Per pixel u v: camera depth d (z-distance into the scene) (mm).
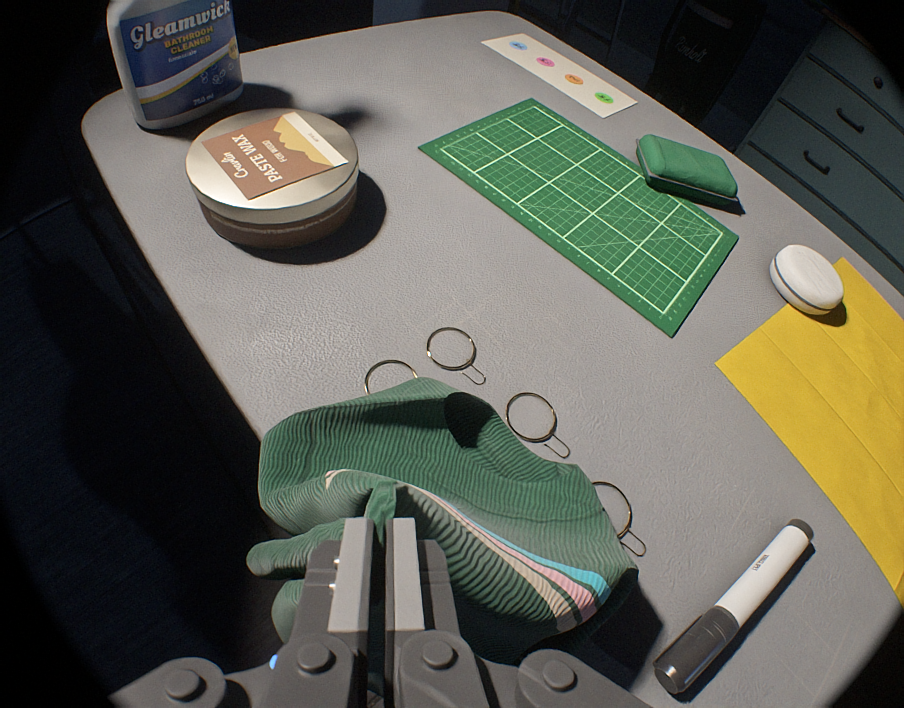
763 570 223
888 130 1178
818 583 240
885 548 261
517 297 314
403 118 407
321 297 280
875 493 284
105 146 318
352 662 62
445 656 64
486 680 67
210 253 282
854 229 1424
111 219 1172
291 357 254
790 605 230
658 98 1738
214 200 258
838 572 246
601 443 264
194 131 345
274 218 269
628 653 204
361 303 284
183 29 290
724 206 441
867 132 1237
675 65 1689
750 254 405
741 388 310
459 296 304
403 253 315
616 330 316
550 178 396
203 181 264
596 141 451
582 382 285
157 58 290
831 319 380
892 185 1266
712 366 316
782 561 226
